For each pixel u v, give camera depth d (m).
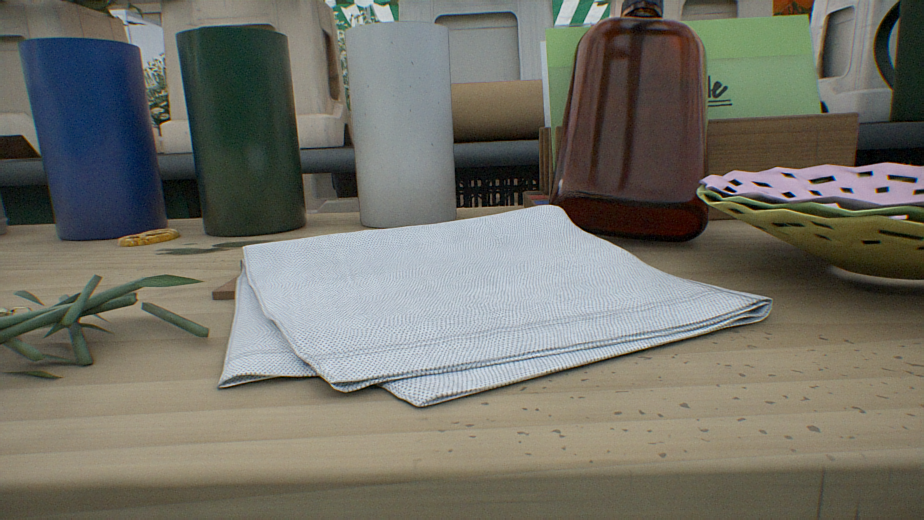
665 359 0.181
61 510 0.132
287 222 0.467
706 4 0.918
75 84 0.442
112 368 0.194
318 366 0.172
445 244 0.302
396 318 0.206
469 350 0.182
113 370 0.192
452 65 0.977
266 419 0.153
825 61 1.134
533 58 0.951
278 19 0.950
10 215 0.814
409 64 0.432
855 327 0.201
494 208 0.558
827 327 0.203
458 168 0.786
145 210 0.486
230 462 0.133
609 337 0.189
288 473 0.129
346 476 0.129
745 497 0.127
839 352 0.181
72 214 0.462
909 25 0.802
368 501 0.129
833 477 0.125
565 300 0.220
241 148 0.438
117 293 0.225
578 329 0.196
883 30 0.903
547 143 0.495
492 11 0.938
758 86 0.454
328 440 0.141
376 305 0.222
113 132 0.460
